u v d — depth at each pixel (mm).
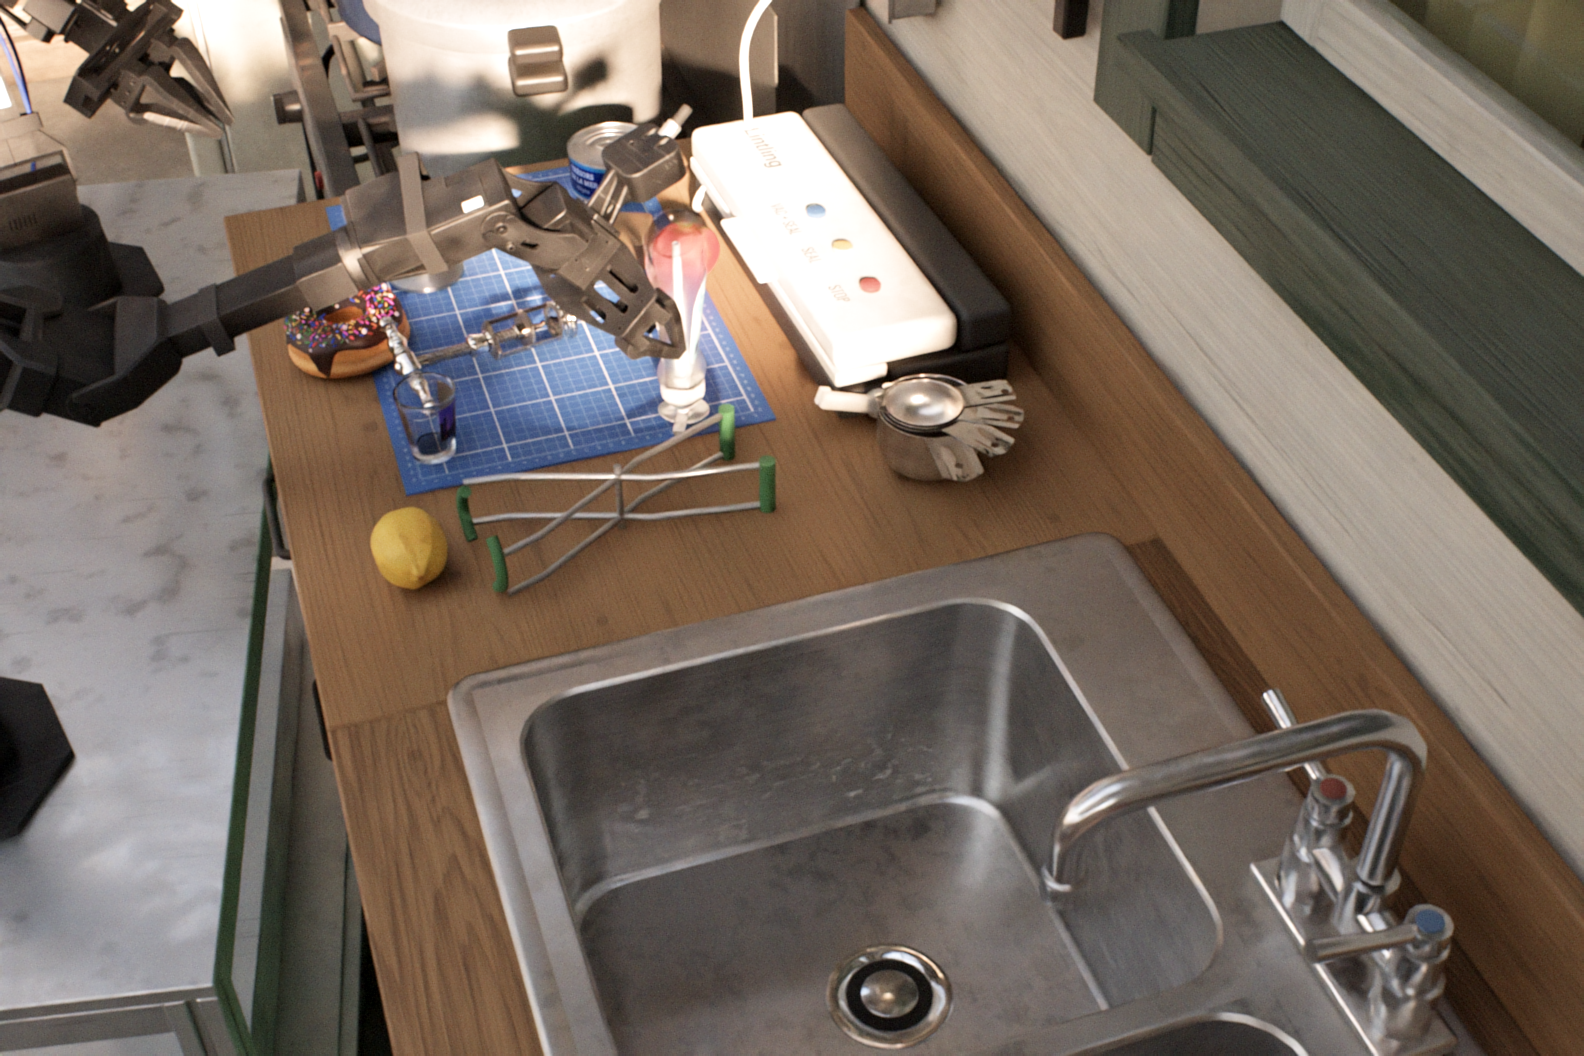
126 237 2081
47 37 1569
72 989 1327
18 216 1897
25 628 1608
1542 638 1028
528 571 1387
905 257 1553
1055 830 941
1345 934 1005
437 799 1220
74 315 1296
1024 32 1517
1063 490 1455
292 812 2203
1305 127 1176
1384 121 1181
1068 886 957
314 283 1266
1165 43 1263
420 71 1941
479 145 1969
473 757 1242
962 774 1460
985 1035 1307
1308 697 1241
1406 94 1163
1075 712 1295
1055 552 1396
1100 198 1439
